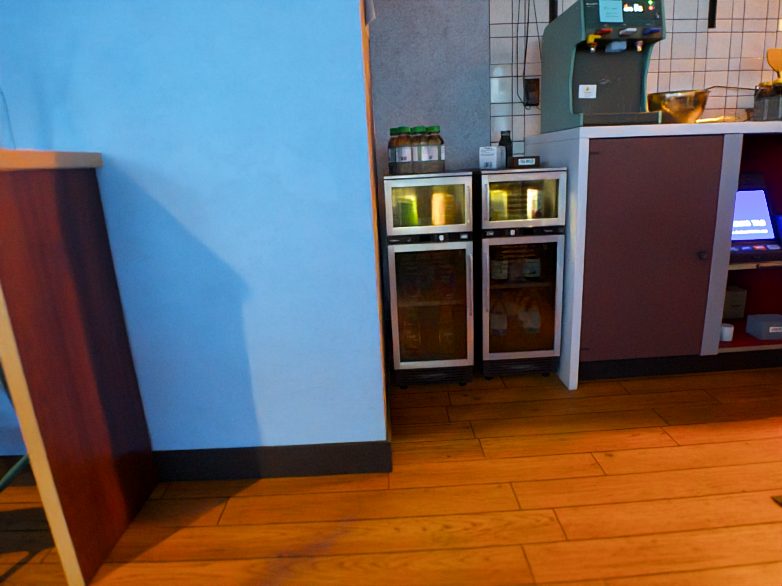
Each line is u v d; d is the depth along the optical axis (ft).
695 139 5.265
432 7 6.819
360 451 4.495
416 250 5.624
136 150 3.816
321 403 4.406
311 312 4.185
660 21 5.180
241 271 4.083
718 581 3.147
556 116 6.138
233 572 3.476
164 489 4.449
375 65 7.006
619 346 5.876
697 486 4.092
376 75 7.041
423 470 4.564
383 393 4.397
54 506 3.169
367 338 4.254
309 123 3.791
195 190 3.906
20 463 4.006
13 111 3.718
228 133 3.798
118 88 3.695
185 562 3.581
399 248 5.615
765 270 6.624
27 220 3.026
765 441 4.647
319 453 4.493
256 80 3.703
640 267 5.627
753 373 6.082
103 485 3.670
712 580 3.159
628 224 5.496
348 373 4.335
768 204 5.993
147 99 3.720
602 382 6.111
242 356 4.277
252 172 3.878
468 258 5.659
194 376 4.319
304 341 4.251
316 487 4.397
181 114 3.755
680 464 4.405
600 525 3.737
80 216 3.584
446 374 6.066
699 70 7.058
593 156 5.297
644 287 5.690
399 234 5.574
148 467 4.373
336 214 3.976
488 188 5.456
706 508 3.826
